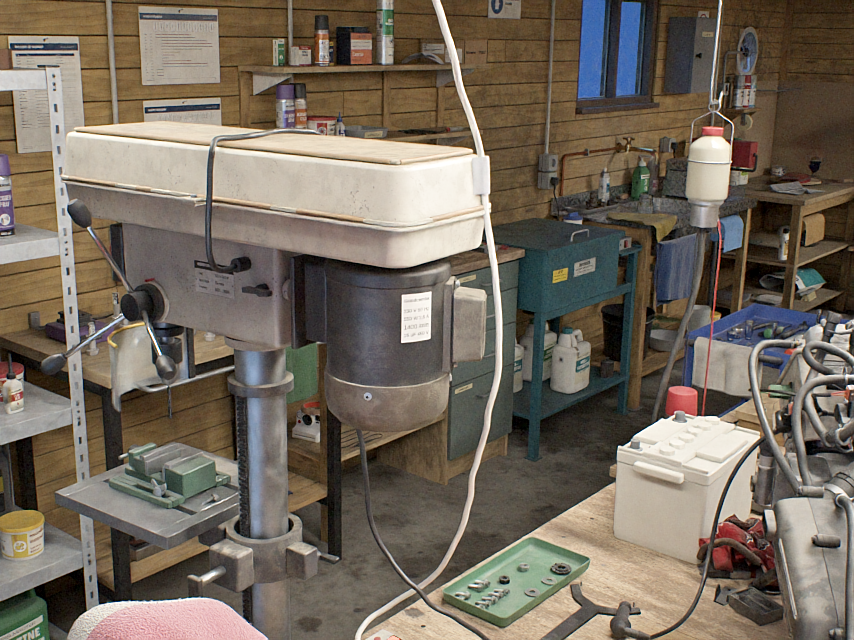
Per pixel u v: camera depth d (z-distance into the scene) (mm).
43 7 2935
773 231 7134
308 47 3520
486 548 3666
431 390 1275
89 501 1562
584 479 4249
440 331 1274
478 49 4088
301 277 1319
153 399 3480
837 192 6352
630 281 4825
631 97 5574
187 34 3310
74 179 1446
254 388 1418
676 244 4868
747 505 1972
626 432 4761
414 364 1254
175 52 3287
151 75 3235
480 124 4574
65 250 2595
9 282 3006
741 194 5649
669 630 1564
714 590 1743
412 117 4219
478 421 4230
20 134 2942
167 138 1352
